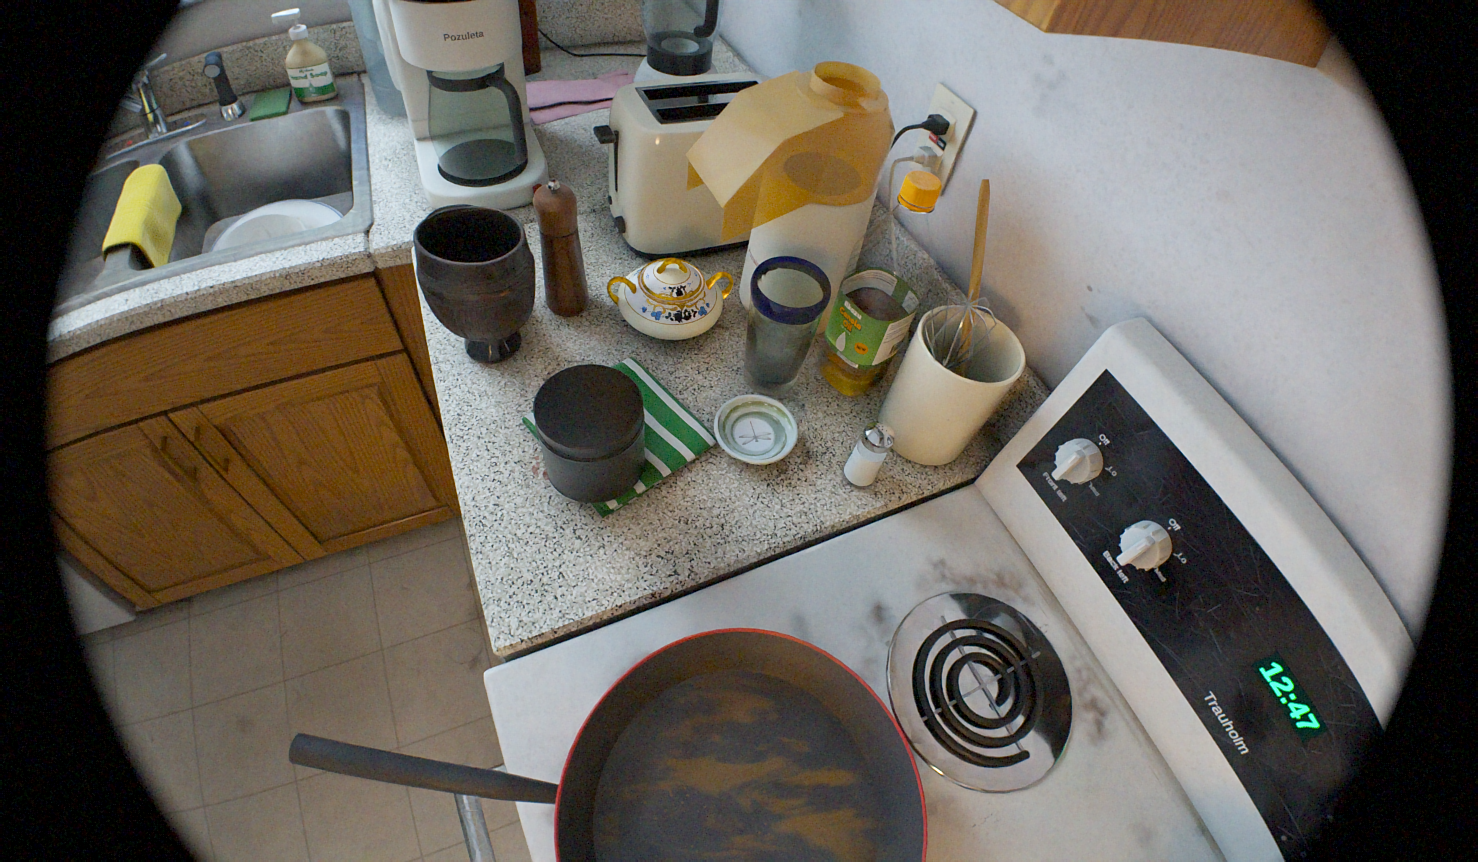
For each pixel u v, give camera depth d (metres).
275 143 1.020
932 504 0.687
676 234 0.834
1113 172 0.535
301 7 0.986
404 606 1.400
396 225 0.847
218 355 0.837
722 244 0.881
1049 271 0.635
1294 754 0.420
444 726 1.260
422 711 1.270
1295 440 0.447
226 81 0.931
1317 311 0.408
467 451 0.644
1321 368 0.416
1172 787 0.526
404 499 1.292
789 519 0.646
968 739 0.537
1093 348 0.537
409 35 0.683
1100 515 0.562
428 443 1.190
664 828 0.455
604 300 0.806
